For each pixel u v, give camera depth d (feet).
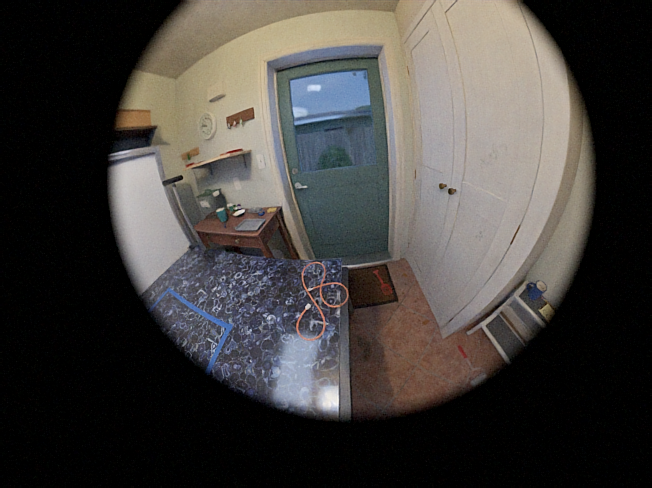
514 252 0.746
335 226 4.338
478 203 1.383
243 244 2.330
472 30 0.745
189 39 1.029
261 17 1.622
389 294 3.014
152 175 1.161
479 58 0.873
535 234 0.549
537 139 0.537
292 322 1.005
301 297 1.361
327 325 1.007
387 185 4.001
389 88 2.791
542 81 0.326
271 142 2.899
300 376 0.433
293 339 0.805
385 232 4.510
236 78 2.328
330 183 3.870
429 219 2.776
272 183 3.218
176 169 2.453
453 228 1.944
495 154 1.078
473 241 1.450
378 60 2.900
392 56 2.459
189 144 2.618
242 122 2.621
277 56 2.286
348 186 3.967
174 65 1.339
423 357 1.213
